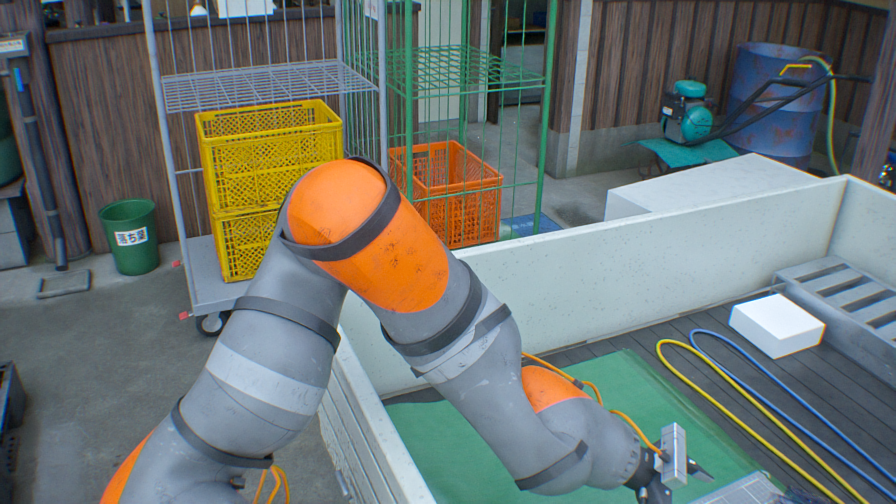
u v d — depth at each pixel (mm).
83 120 2898
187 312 2537
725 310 1615
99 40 2781
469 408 798
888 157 3680
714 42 4193
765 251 1630
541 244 1311
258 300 720
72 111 2861
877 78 2360
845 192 1674
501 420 783
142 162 3096
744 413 1276
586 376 1383
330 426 1123
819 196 1631
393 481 778
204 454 683
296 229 703
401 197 709
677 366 1416
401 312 726
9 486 1808
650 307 1533
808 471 1129
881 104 2366
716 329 1541
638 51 3981
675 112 3585
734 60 4332
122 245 2926
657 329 1542
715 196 1998
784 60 3554
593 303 1447
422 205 2766
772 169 2227
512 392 781
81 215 3115
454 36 4968
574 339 1473
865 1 4145
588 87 3949
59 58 2741
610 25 3819
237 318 722
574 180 4144
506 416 782
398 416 1228
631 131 4232
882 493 1069
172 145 3121
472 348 769
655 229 1426
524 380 868
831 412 1270
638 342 1493
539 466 793
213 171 2370
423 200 2551
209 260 2762
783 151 3781
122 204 3062
